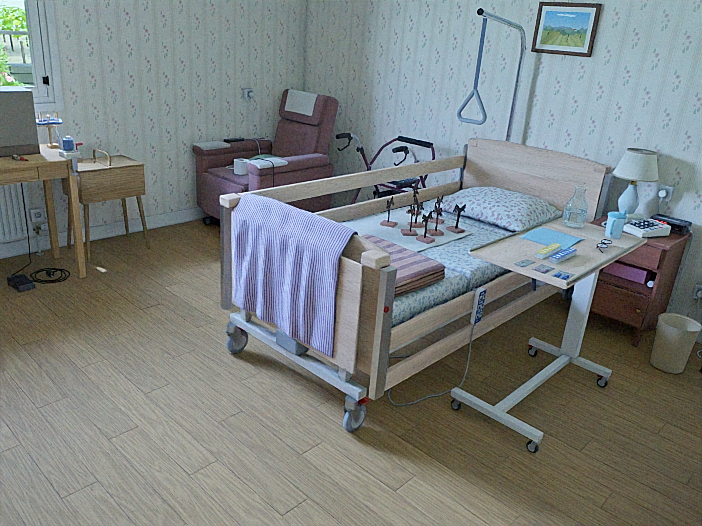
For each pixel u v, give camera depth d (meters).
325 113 4.500
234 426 2.387
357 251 2.208
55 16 3.580
